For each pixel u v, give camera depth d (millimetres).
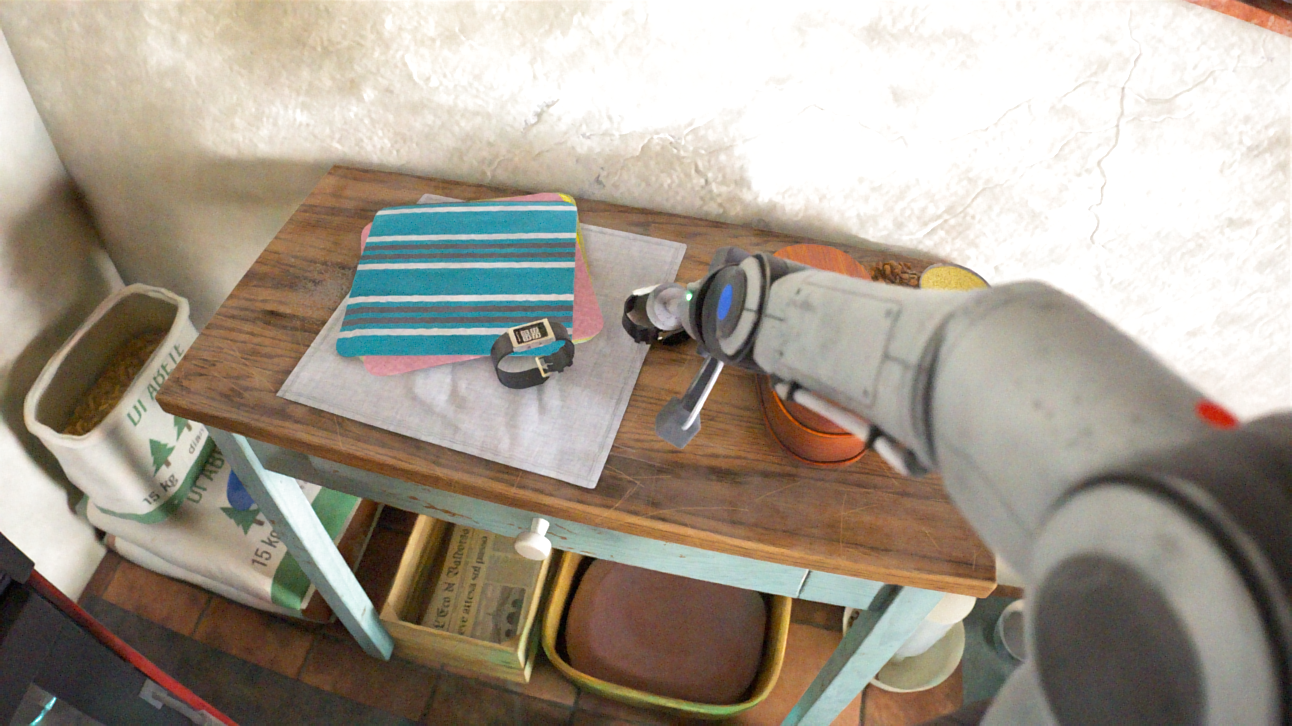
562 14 775
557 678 1283
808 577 710
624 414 712
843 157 827
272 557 1175
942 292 274
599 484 660
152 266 1273
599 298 810
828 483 667
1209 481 134
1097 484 162
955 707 1249
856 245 910
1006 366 208
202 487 1246
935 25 691
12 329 1074
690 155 872
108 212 1188
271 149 999
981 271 891
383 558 1422
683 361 757
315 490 1268
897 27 703
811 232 913
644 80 814
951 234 864
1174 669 124
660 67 798
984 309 226
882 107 771
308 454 694
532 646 1260
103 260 1273
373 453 671
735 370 752
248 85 922
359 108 918
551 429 695
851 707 1255
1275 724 107
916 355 249
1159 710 128
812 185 864
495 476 661
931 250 888
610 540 724
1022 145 758
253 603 1268
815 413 629
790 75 770
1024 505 196
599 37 787
